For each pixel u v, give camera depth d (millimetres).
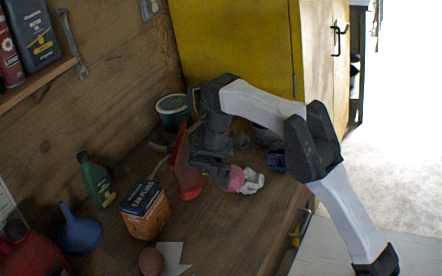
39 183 938
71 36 924
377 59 3522
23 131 873
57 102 961
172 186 1091
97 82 1086
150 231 901
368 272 658
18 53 756
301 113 662
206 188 1061
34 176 920
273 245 873
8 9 695
